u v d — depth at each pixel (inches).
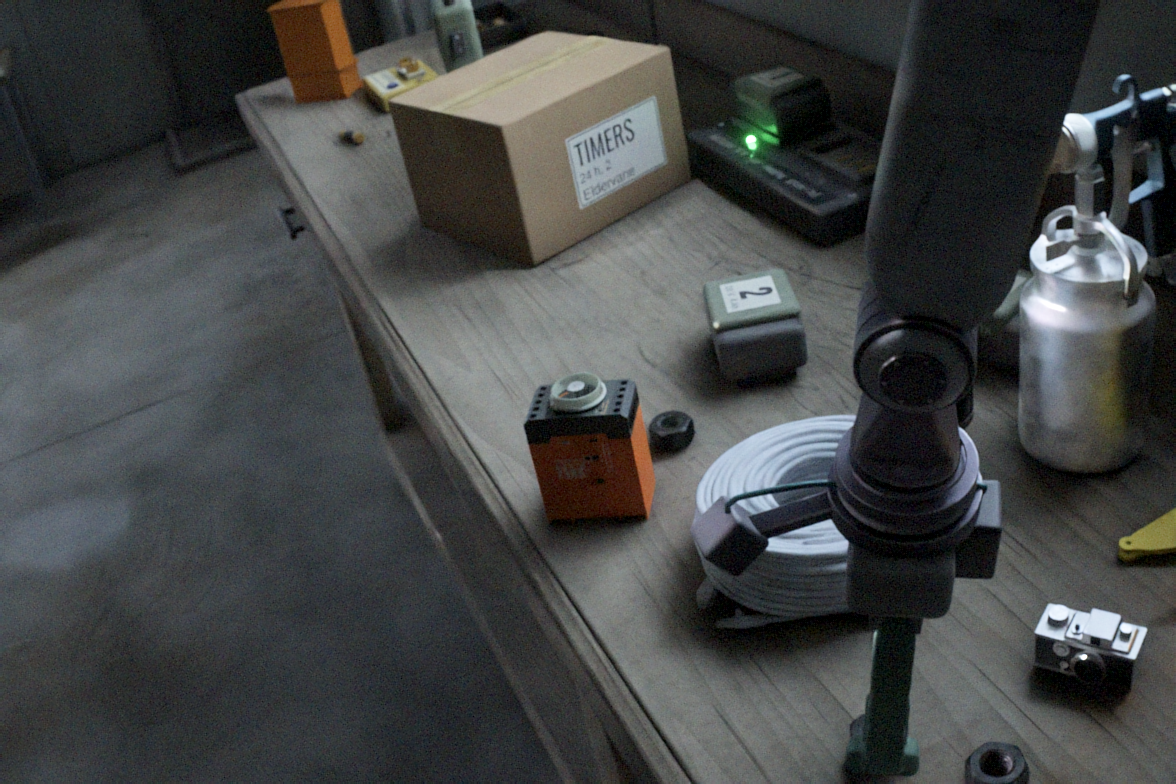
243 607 93.88
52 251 171.40
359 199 63.29
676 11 71.61
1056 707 27.47
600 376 43.94
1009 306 37.96
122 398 127.64
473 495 40.04
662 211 54.56
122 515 108.35
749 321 40.61
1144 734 26.16
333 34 77.33
